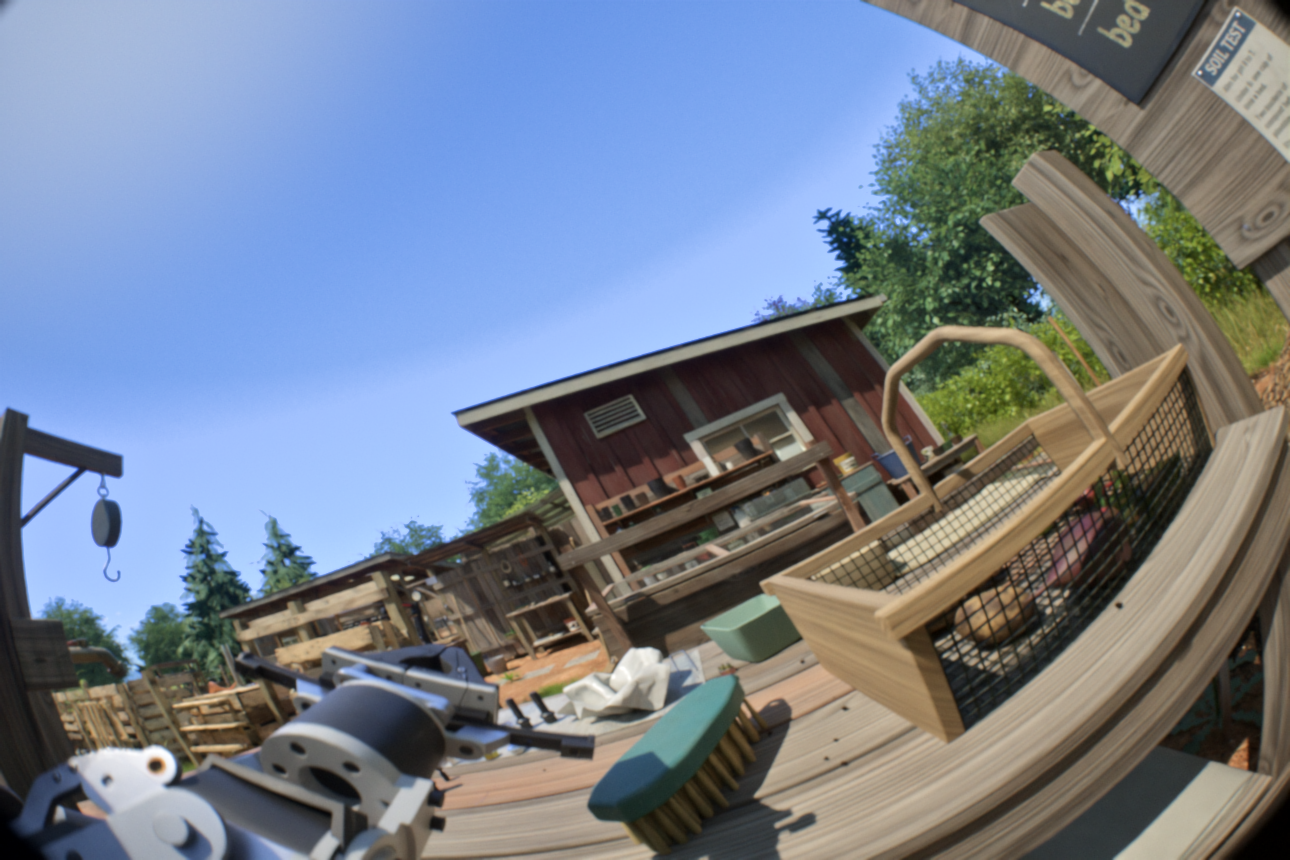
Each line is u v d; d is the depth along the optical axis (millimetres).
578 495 4304
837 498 1714
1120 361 409
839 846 120
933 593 188
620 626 1591
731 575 1694
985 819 104
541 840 201
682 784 196
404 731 116
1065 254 476
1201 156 220
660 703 450
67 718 1655
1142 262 378
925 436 4233
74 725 1636
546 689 3361
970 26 406
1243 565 122
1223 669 229
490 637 6277
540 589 6500
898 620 184
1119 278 432
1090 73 294
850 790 168
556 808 253
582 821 223
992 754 135
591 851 177
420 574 10968
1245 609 108
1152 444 300
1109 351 415
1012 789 105
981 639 240
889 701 237
